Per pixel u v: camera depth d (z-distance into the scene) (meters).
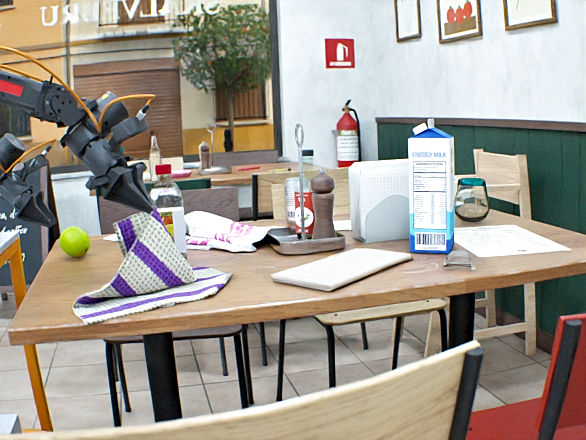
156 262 0.981
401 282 1.023
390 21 3.808
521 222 1.510
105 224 1.963
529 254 1.171
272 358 2.661
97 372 2.514
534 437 1.019
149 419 2.098
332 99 4.114
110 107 0.989
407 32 3.582
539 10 2.315
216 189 2.024
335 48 4.054
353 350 2.715
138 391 2.333
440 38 3.175
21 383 2.365
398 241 1.345
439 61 3.255
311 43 4.008
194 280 1.036
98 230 3.852
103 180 0.947
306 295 0.974
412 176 1.199
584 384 0.679
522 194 2.352
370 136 4.231
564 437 1.003
